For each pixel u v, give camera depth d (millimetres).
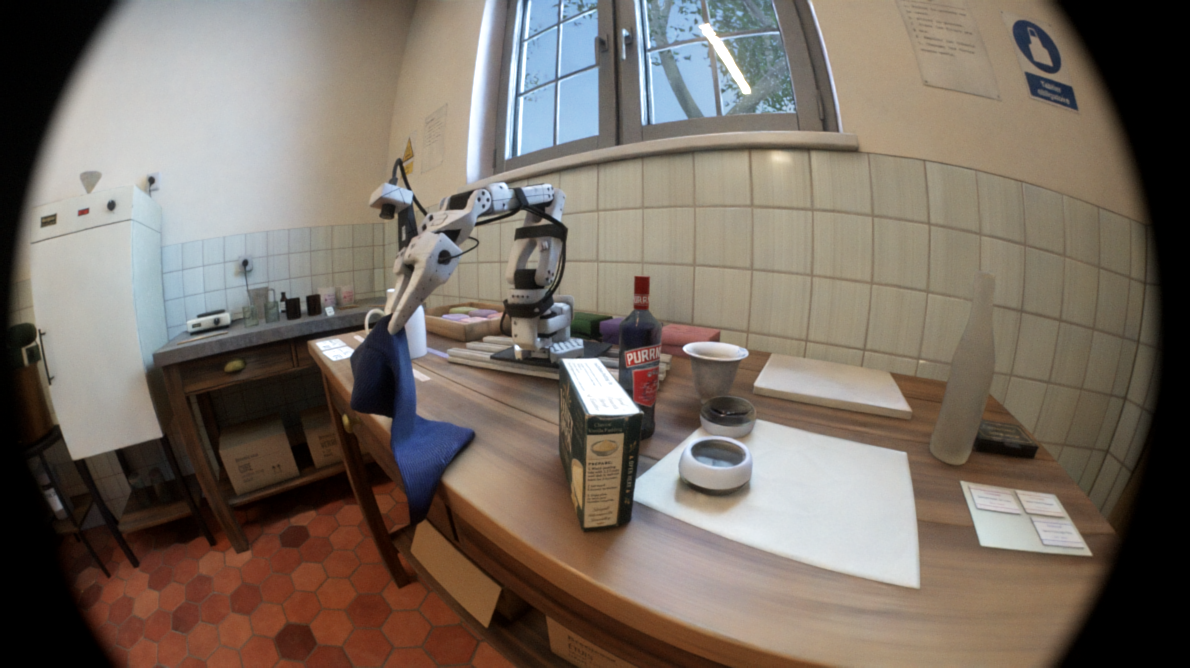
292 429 1406
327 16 1000
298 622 574
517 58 1118
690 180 709
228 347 757
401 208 316
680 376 524
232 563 648
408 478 240
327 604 701
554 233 463
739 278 686
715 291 724
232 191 968
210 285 965
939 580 94
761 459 285
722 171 660
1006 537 84
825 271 569
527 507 235
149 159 496
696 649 129
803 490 230
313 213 1384
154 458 656
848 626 99
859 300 532
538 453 312
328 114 1283
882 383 409
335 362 556
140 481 547
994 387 335
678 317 789
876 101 407
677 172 723
